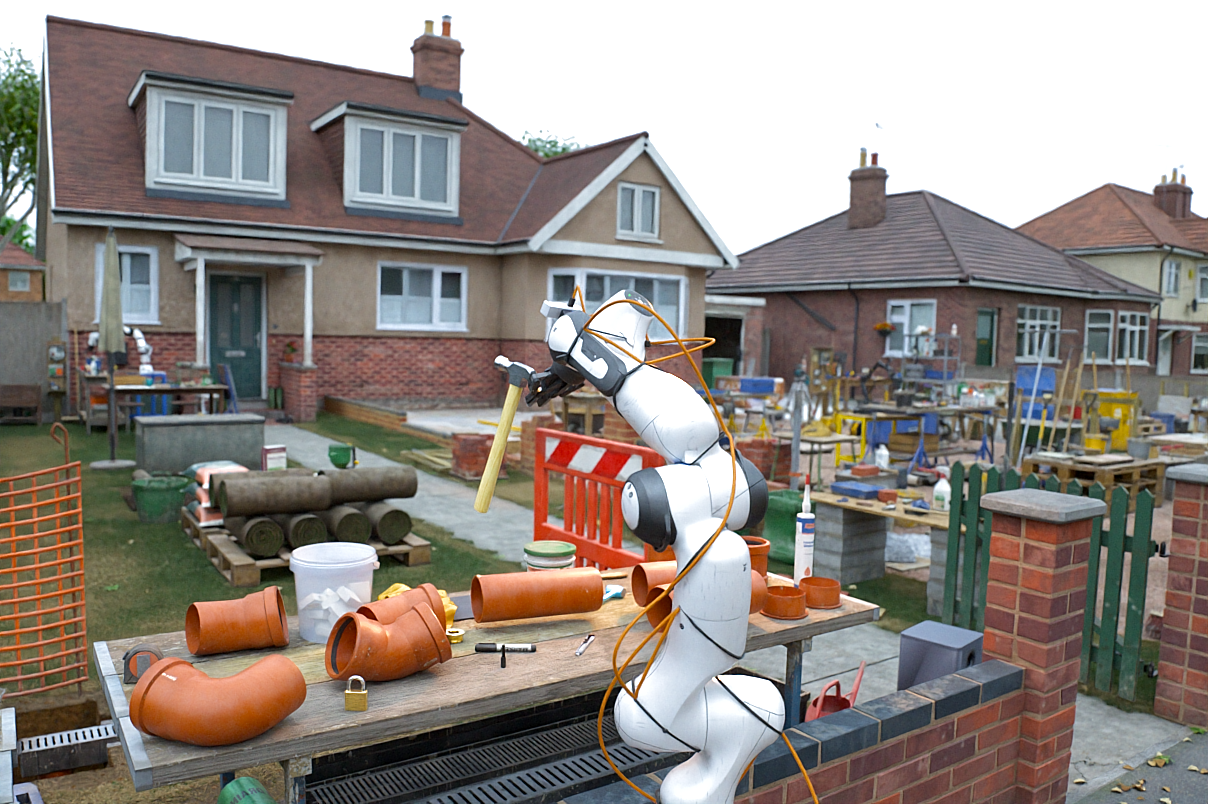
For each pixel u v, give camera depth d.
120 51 16.154
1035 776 2.630
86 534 6.135
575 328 1.535
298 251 13.488
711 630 1.237
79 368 13.164
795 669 2.266
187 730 1.425
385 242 15.380
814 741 2.131
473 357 16.850
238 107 14.452
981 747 2.543
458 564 5.704
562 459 4.410
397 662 1.753
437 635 1.782
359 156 15.646
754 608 2.176
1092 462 7.891
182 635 2.001
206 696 1.441
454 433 9.150
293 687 1.535
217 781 2.860
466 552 6.012
